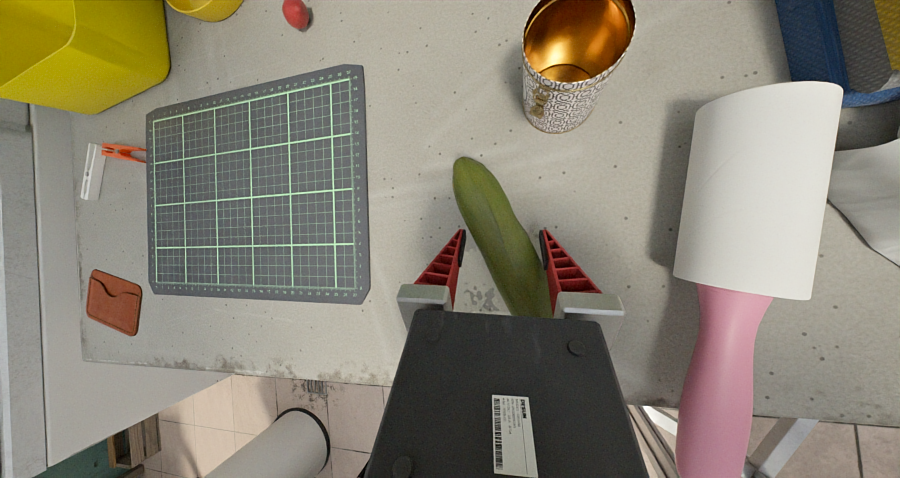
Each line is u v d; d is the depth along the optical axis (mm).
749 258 131
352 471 1230
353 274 247
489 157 216
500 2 213
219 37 298
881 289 154
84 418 419
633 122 188
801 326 163
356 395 1225
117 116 348
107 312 346
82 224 369
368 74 246
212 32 301
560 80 199
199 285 302
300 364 267
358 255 245
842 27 142
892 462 750
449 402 95
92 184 350
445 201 226
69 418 405
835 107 125
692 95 179
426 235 230
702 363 152
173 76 319
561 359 103
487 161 216
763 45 169
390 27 240
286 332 271
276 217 272
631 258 188
